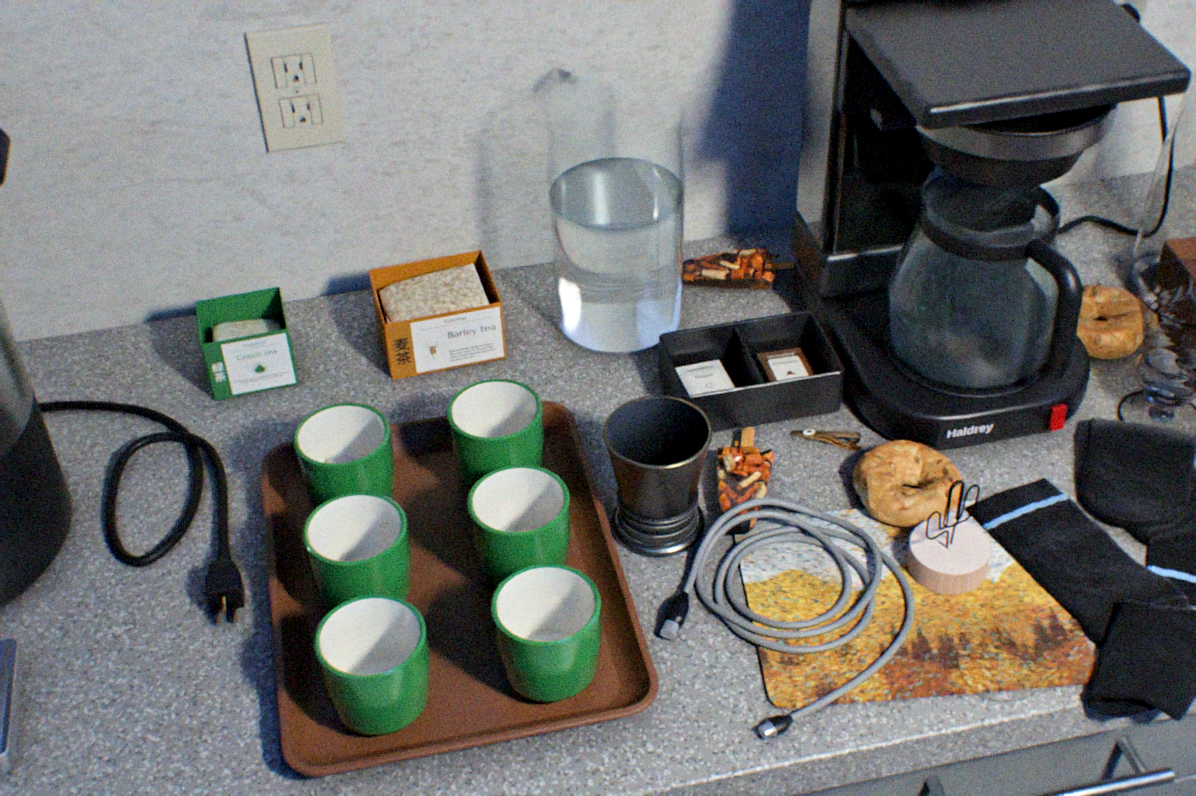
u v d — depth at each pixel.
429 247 1.442
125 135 1.302
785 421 1.275
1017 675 1.057
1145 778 1.122
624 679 1.064
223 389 1.314
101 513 1.216
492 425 1.229
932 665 1.066
